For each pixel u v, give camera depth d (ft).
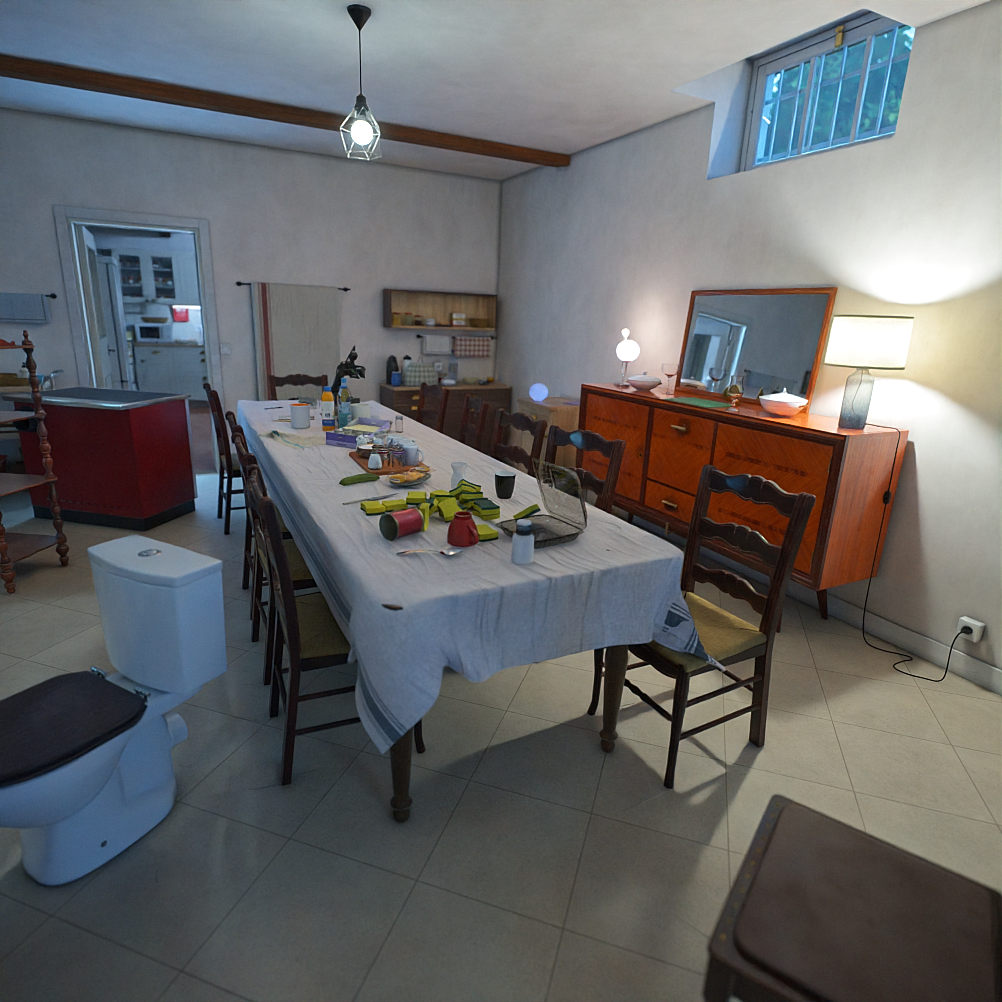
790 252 10.923
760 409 11.015
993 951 3.395
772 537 9.995
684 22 8.922
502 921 5.132
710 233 12.476
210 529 13.835
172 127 15.244
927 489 9.267
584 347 16.676
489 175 19.137
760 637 6.859
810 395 10.616
